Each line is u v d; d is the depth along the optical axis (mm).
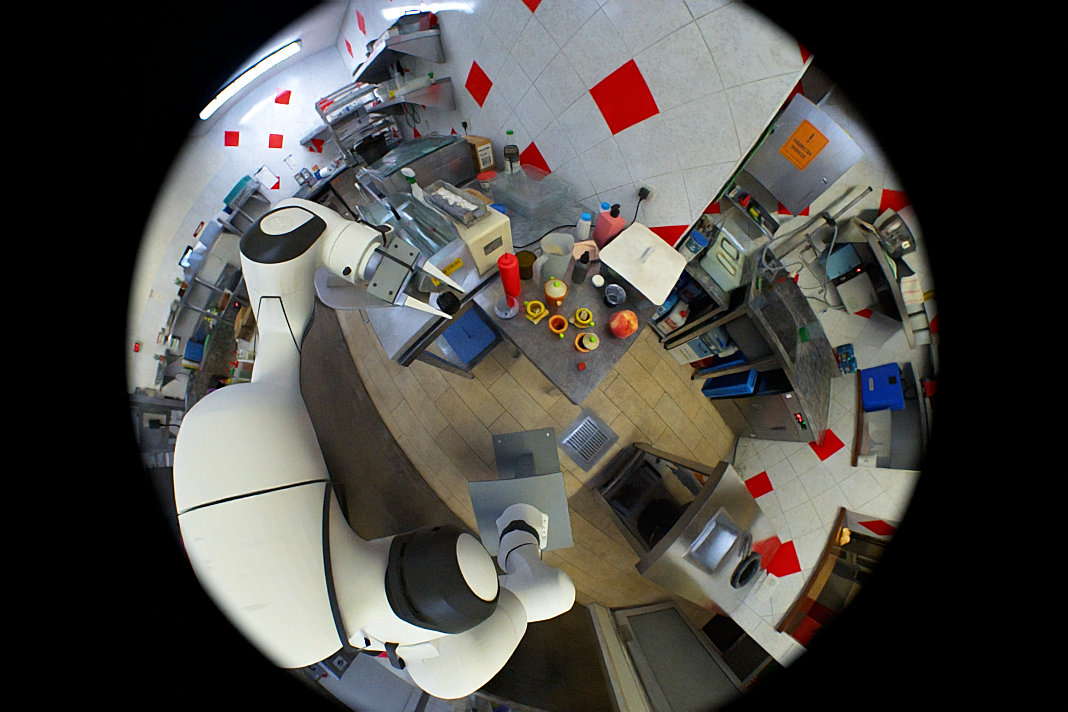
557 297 555
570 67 256
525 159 774
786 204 338
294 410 73
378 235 207
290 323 140
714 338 970
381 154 869
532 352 582
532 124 558
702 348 1096
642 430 1296
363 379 1385
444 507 1072
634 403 1353
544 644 373
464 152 680
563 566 987
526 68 309
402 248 231
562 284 552
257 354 96
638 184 523
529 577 228
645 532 886
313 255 131
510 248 601
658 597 786
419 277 435
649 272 548
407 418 1312
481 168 843
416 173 616
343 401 990
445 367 919
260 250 67
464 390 1380
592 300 630
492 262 592
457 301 511
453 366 999
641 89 228
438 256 435
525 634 412
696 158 306
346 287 299
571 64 245
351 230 170
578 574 956
